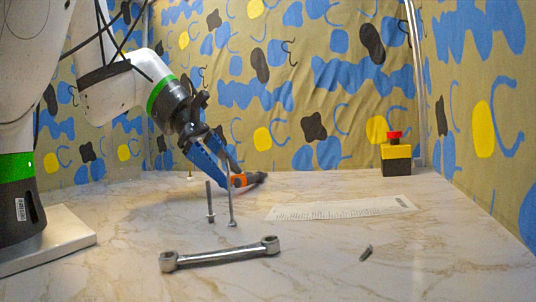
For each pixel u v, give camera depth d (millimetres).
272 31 648
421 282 127
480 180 204
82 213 321
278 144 660
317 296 143
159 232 267
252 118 692
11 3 62
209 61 757
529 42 89
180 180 647
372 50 531
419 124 486
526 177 107
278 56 644
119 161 803
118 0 765
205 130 524
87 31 289
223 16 723
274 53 649
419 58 465
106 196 461
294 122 635
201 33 769
